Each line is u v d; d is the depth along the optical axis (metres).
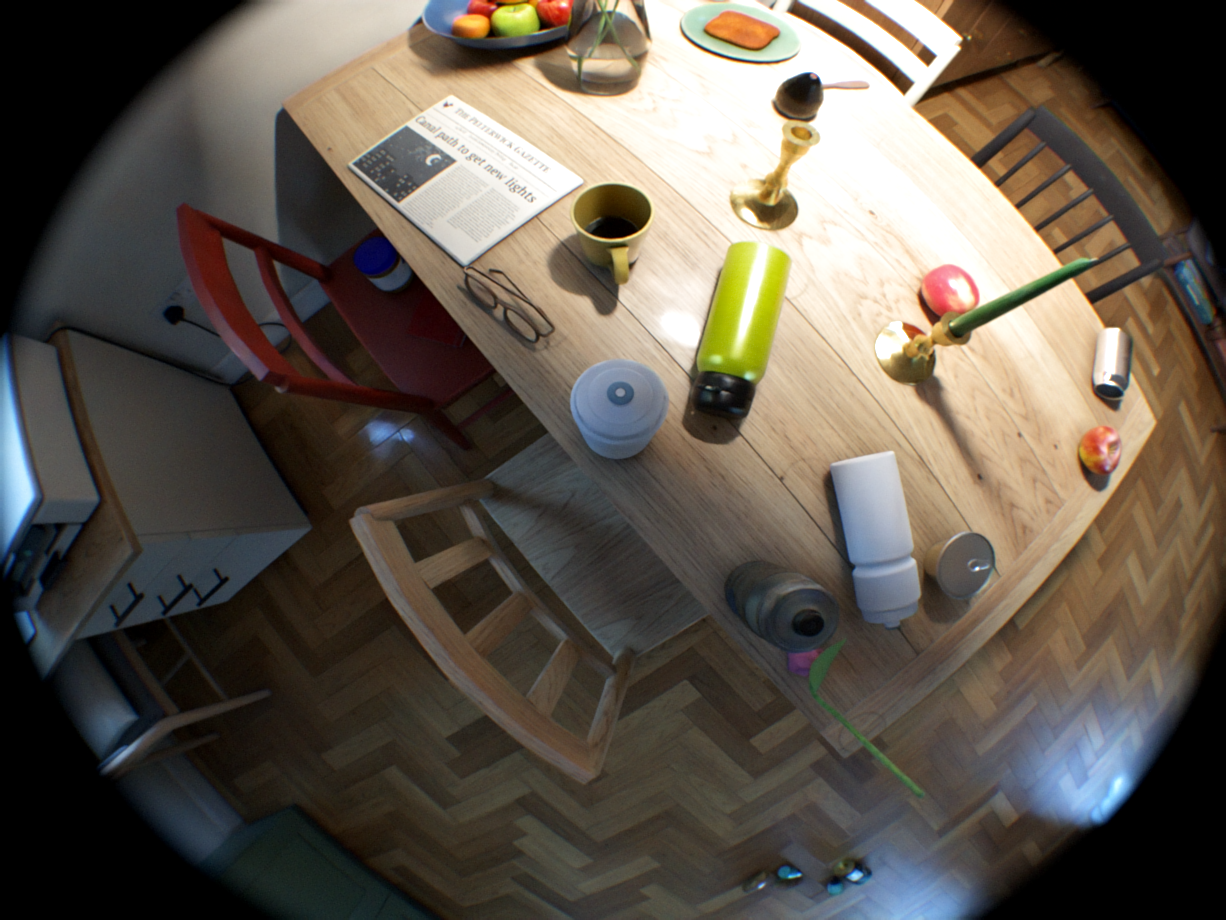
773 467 0.612
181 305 0.936
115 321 0.796
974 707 1.319
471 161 0.628
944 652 0.597
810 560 0.604
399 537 0.560
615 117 0.648
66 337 0.637
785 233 0.636
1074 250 1.458
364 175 0.625
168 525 0.731
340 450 1.349
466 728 1.294
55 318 0.628
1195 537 1.380
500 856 1.255
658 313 0.624
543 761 1.291
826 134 0.654
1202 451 1.411
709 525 0.606
